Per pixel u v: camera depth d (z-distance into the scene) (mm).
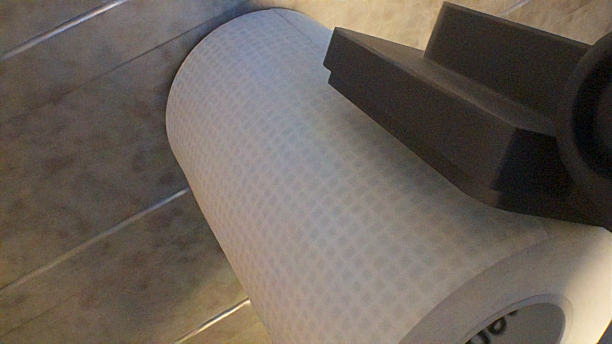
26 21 99
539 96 51
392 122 60
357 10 127
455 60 63
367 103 65
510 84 54
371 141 76
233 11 115
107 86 111
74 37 103
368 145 76
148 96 116
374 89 62
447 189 67
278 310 75
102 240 129
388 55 62
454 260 60
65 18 102
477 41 60
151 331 152
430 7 135
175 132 112
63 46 103
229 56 104
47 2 99
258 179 83
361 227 68
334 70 72
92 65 107
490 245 60
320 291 68
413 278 60
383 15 131
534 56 52
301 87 89
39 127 110
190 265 146
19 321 131
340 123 81
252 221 82
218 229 94
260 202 81
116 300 141
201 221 138
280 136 84
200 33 114
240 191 86
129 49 108
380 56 62
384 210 67
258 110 90
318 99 86
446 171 50
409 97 55
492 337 85
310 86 89
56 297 131
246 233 83
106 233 129
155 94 117
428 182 68
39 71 103
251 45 103
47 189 118
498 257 59
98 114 114
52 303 132
